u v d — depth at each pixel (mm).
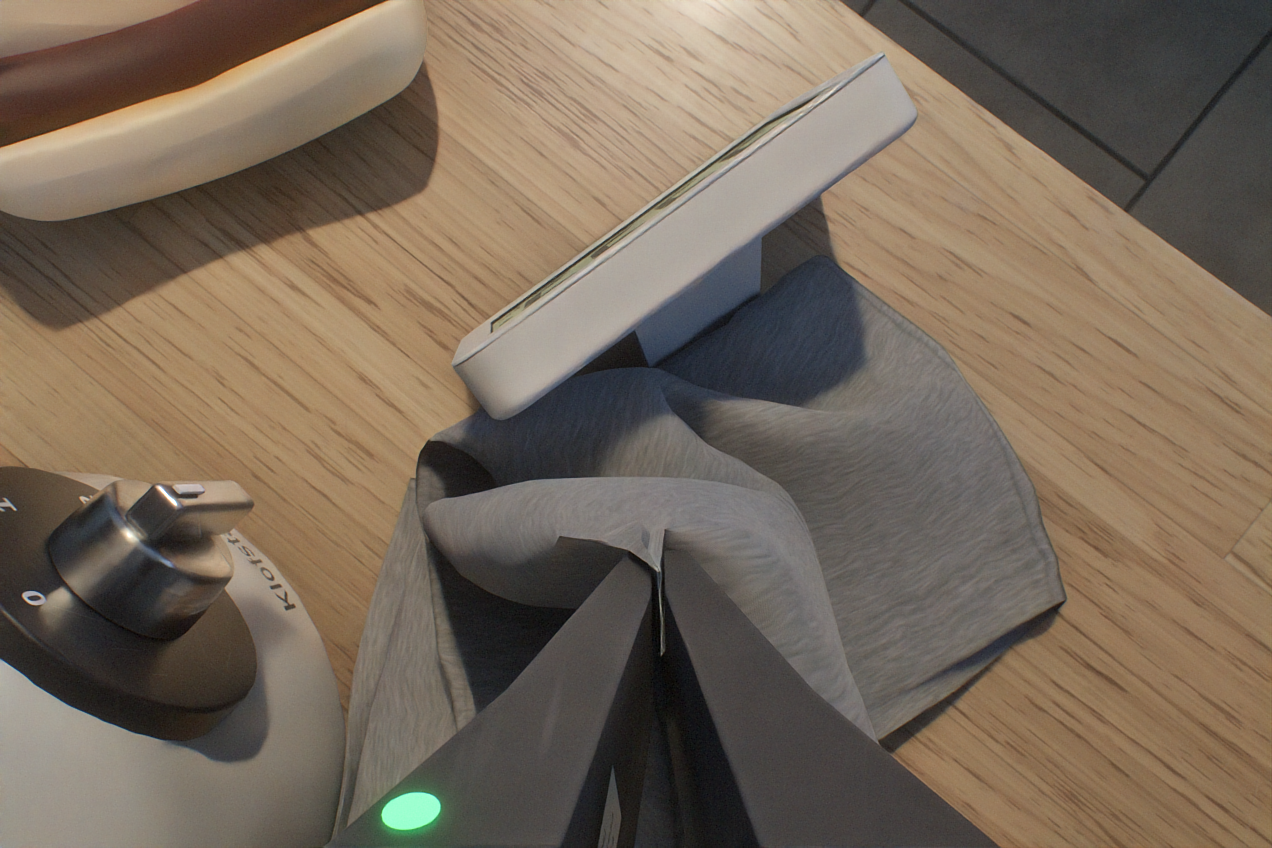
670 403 259
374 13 264
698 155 307
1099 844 284
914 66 306
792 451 262
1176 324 296
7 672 180
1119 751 286
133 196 286
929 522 276
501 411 222
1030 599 280
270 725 241
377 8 264
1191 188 1214
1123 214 300
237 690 218
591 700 88
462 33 313
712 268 221
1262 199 1210
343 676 296
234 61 279
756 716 85
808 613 124
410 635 281
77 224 312
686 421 262
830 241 302
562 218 307
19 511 208
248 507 228
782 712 86
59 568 201
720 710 86
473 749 81
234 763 222
